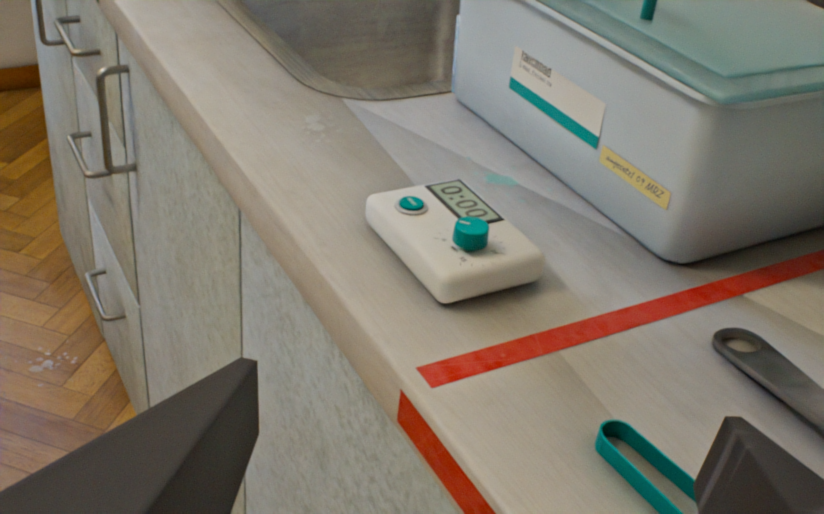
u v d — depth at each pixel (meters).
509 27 0.697
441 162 0.699
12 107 2.704
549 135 0.685
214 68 0.811
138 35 0.874
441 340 0.520
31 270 2.040
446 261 0.544
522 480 0.437
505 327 0.535
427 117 0.763
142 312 1.269
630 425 0.459
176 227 0.978
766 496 0.071
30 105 2.724
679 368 0.517
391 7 1.171
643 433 0.471
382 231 0.589
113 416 1.690
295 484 0.781
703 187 0.569
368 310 0.537
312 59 1.153
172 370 1.161
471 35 0.748
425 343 0.517
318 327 0.649
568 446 0.458
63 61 1.468
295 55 0.848
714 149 0.552
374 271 0.571
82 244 1.696
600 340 0.533
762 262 0.621
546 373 0.504
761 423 0.484
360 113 0.758
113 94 1.145
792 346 0.544
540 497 0.429
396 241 0.574
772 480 0.070
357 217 0.622
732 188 0.581
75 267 1.869
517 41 0.693
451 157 0.707
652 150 0.589
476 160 0.707
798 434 0.479
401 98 0.790
